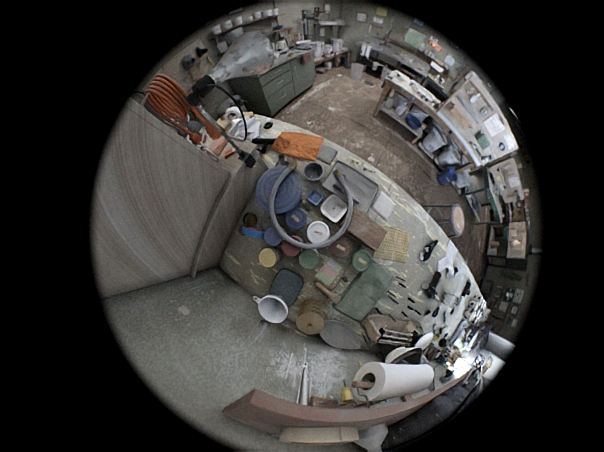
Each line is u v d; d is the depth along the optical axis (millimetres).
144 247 121
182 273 294
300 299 534
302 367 294
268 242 456
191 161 190
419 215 545
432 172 1493
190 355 112
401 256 529
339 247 494
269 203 427
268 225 545
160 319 111
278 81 960
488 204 1071
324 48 980
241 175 406
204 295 326
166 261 210
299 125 1516
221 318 301
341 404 150
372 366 172
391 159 1496
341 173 551
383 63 1200
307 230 496
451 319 516
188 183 214
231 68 86
